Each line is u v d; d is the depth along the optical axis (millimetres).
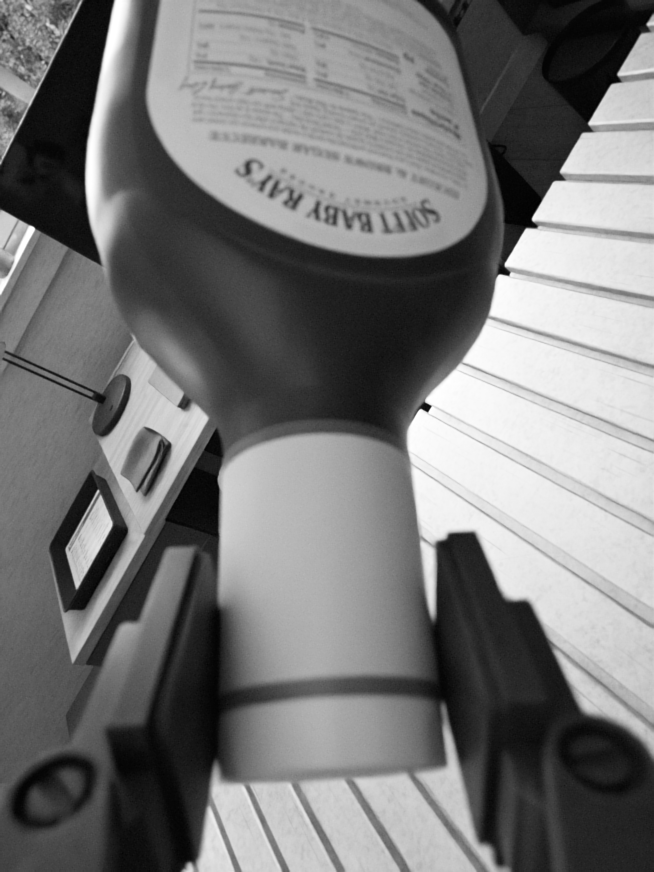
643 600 402
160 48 154
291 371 127
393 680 101
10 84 1556
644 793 69
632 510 434
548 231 580
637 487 431
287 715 98
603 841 64
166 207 133
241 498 121
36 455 1807
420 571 119
